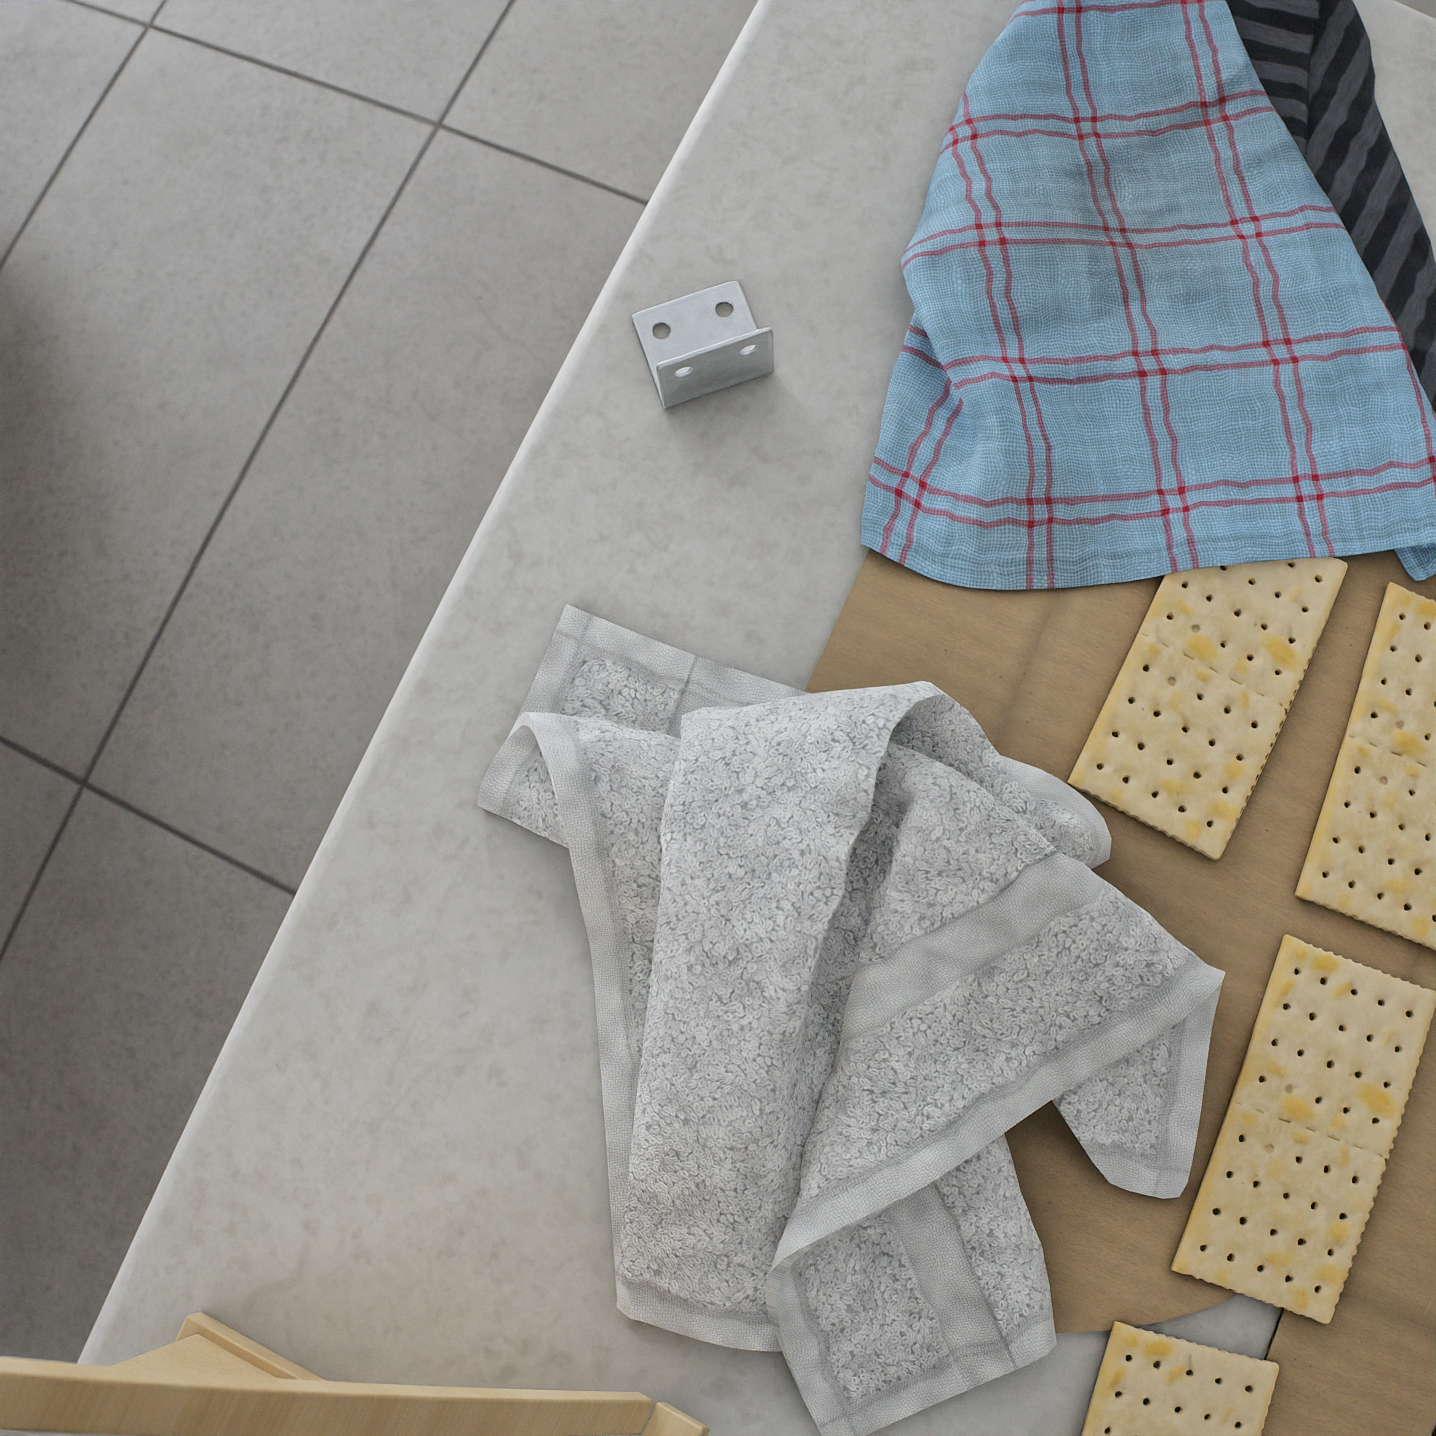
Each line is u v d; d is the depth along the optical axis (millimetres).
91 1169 1217
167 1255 478
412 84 1387
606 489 518
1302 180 511
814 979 468
